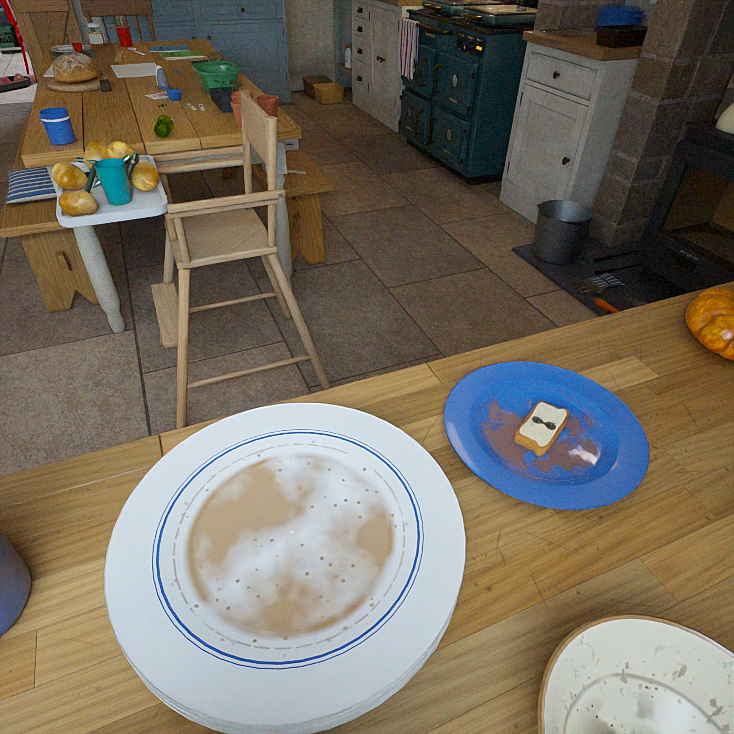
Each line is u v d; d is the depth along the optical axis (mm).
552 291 2496
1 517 454
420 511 422
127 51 2925
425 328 2240
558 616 397
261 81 4824
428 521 415
